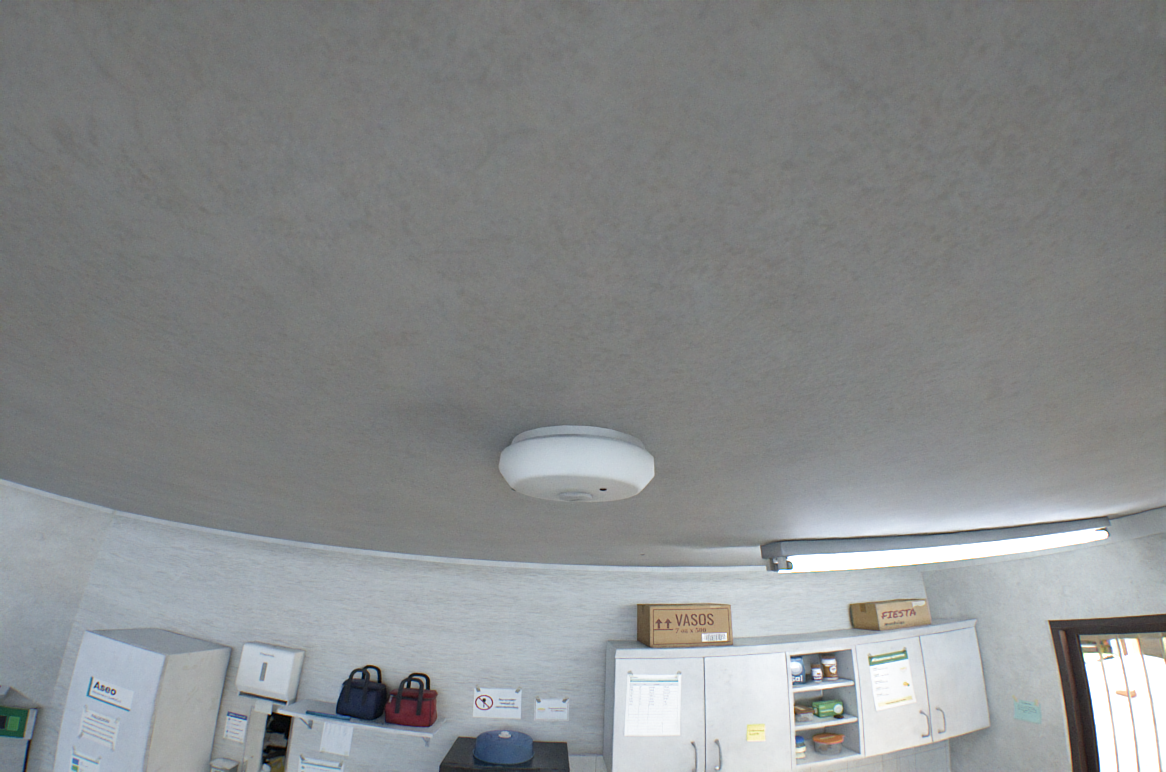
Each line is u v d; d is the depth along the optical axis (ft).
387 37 0.225
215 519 4.115
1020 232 0.341
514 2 0.208
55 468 2.212
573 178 0.342
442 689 5.229
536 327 0.552
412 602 5.960
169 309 0.515
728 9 0.206
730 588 6.383
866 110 0.260
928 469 1.148
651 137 0.302
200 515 3.894
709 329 0.542
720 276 0.449
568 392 0.727
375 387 0.734
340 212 0.374
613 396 0.736
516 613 5.995
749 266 0.432
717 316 0.516
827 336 0.542
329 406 0.825
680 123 0.289
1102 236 0.321
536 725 5.021
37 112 0.221
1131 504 2.404
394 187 0.350
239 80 0.240
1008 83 0.213
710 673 4.778
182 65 0.220
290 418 0.902
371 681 5.017
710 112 0.278
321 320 0.545
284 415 0.887
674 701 4.552
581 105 0.279
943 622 5.261
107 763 2.879
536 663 5.567
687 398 0.734
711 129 0.292
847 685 4.682
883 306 0.476
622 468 0.835
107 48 0.191
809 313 0.499
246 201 0.353
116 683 3.532
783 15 0.205
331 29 0.215
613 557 4.547
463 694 5.214
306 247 0.417
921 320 0.494
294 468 1.361
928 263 0.401
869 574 6.553
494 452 1.058
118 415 0.971
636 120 0.289
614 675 4.782
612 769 4.013
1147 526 3.041
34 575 4.672
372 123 0.289
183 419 0.959
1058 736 3.161
